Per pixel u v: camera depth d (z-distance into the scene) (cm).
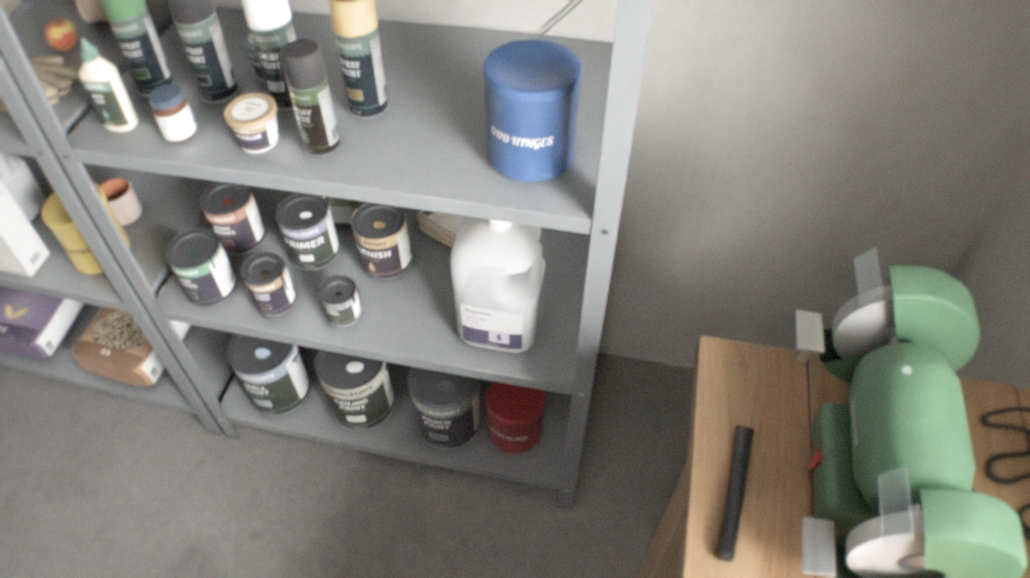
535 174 102.2
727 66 127.4
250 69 122.6
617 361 200.5
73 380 181.5
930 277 77.7
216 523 169.8
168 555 164.3
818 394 93.7
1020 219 126.2
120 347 175.7
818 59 122.2
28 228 145.3
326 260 149.0
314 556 165.2
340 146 108.6
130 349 175.5
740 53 124.9
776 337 181.8
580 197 101.5
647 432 186.3
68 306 188.7
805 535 71.3
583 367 125.4
